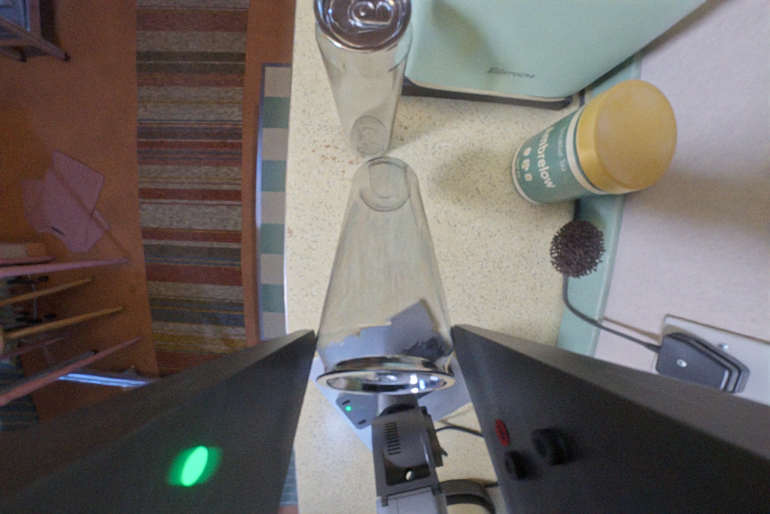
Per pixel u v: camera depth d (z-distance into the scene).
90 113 0.981
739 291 0.158
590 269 0.243
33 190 1.006
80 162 1.009
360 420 0.310
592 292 0.279
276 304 1.194
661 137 0.173
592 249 0.235
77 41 0.925
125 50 0.950
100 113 0.985
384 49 0.108
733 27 0.158
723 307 0.167
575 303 0.305
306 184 0.278
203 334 1.189
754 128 0.151
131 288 1.127
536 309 0.324
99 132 0.998
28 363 1.146
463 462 0.360
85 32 0.922
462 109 0.276
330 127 0.269
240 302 1.177
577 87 0.226
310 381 0.317
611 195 0.257
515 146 0.287
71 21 0.908
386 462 0.173
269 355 0.053
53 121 0.971
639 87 0.165
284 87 1.035
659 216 0.217
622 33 0.154
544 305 0.324
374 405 0.308
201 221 1.100
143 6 0.923
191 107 1.014
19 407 1.174
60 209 1.031
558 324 0.331
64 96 0.958
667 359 0.184
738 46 0.156
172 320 1.165
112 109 0.987
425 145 0.280
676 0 0.126
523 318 0.325
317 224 0.286
